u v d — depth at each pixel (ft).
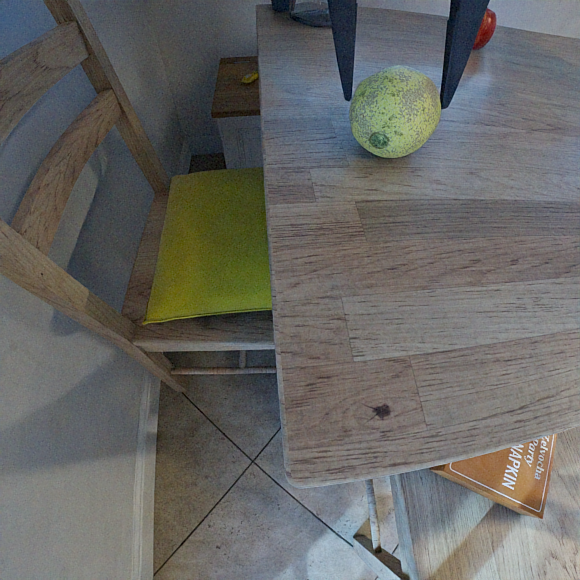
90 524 1.523
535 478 1.111
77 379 1.672
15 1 1.189
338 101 1.006
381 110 0.660
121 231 2.403
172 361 2.999
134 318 1.626
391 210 0.727
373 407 0.491
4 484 1.033
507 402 0.494
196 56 3.432
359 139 0.754
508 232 0.708
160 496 2.362
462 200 0.759
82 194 1.846
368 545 1.900
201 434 2.656
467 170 0.831
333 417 0.482
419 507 1.191
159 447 2.575
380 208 0.729
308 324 0.566
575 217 0.758
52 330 1.497
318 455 0.451
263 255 1.498
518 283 0.628
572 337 0.561
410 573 1.073
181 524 2.257
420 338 0.556
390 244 0.671
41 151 1.430
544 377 0.517
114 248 2.274
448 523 1.151
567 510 1.147
